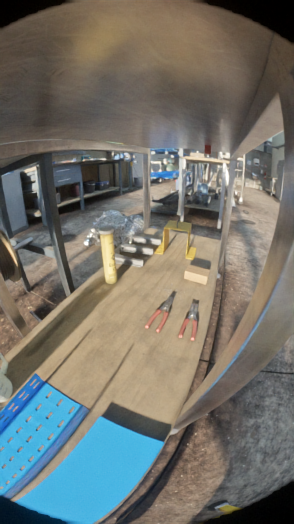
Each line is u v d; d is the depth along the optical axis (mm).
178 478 235
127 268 858
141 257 946
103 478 145
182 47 56
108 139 610
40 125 260
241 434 351
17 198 2105
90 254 1622
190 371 408
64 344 491
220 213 2054
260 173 7952
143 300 666
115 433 258
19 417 255
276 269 92
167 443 389
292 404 368
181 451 349
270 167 7435
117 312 616
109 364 439
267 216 2899
